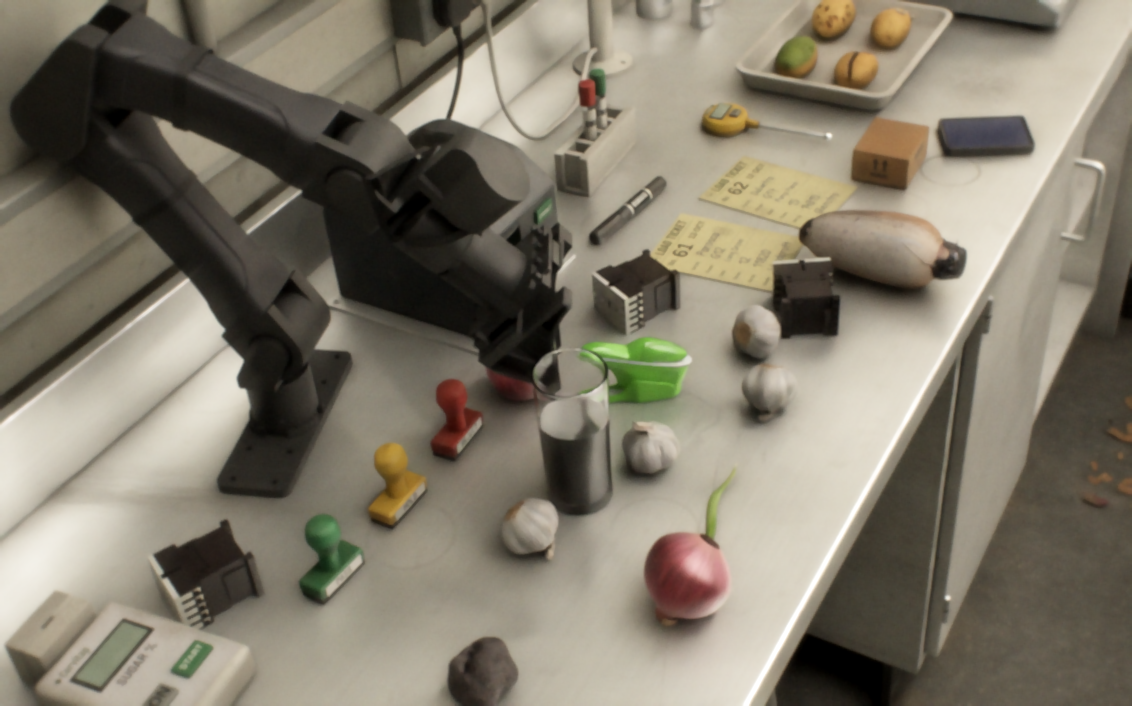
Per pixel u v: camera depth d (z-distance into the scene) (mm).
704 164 1644
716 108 1705
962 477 1774
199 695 1043
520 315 1164
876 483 1224
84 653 1083
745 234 1521
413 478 1231
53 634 1083
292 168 1096
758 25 1918
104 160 1140
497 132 1740
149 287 1367
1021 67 1769
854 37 1862
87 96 1087
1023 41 1823
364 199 1089
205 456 1302
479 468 1261
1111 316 2710
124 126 1144
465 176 1074
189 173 1185
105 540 1225
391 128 1119
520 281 1151
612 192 1611
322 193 1104
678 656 1079
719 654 1077
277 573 1178
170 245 1193
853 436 1259
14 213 1150
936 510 1796
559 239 1178
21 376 1249
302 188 1106
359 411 1336
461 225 1097
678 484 1227
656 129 1717
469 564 1170
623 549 1171
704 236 1524
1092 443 2516
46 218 1179
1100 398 2608
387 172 1094
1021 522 2378
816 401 1300
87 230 1222
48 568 1203
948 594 1928
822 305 1357
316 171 1091
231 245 1197
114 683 1058
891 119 1693
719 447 1260
